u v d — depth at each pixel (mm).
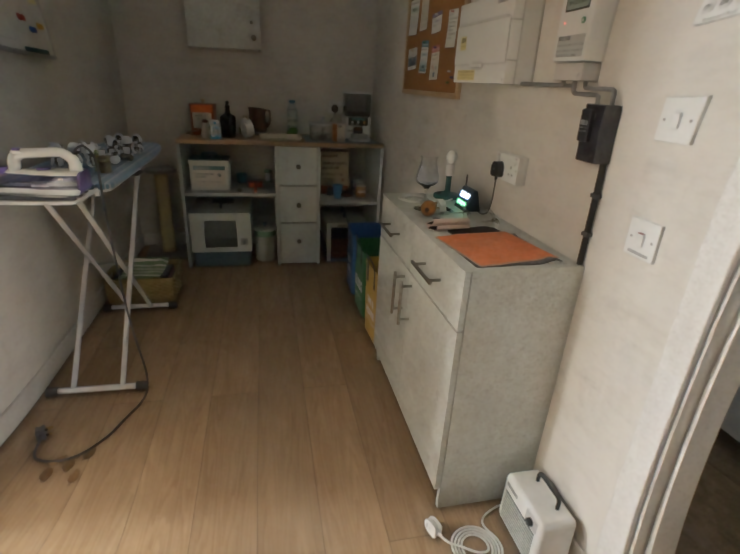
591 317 1177
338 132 3028
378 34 3202
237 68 3179
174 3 2960
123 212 3041
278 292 2845
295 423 1773
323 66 3282
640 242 996
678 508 1044
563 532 1217
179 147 2845
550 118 1317
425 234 1394
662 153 946
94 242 2506
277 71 3236
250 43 2950
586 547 1225
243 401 1879
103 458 1566
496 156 1633
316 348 2269
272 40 3154
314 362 2157
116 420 1741
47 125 2007
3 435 1623
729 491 1593
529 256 1227
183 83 3148
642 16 994
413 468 1592
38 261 1880
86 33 2511
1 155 1670
